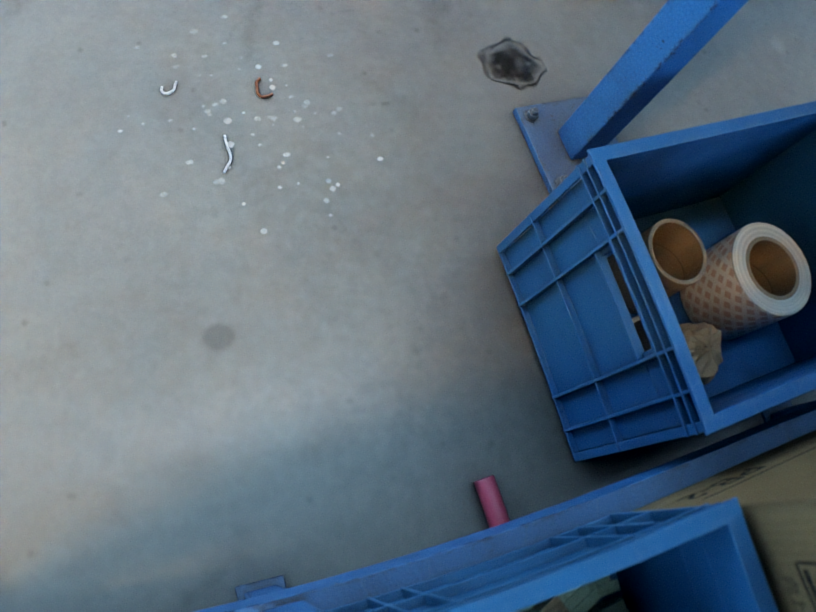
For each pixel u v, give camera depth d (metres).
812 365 0.677
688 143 0.683
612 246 0.666
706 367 0.783
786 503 0.415
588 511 0.618
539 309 0.846
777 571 0.429
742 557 0.430
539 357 0.852
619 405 0.713
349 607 0.574
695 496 0.561
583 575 0.428
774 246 0.799
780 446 0.628
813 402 0.777
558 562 0.512
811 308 0.818
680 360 0.591
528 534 0.611
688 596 0.488
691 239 0.801
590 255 0.708
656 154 0.689
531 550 0.591
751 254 0.834
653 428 0.659
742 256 0.786
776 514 0.424
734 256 0.785
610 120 0.856
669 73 0.763
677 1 0.687
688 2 0.671
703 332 0.797
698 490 0.582
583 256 0.733
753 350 0.864
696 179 0.824
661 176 0.769
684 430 0.599
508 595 0.424
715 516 0.441
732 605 0.441
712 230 0.930
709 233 0.928
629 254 0.647
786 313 0.758
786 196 0.828
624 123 0.876
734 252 0.787
